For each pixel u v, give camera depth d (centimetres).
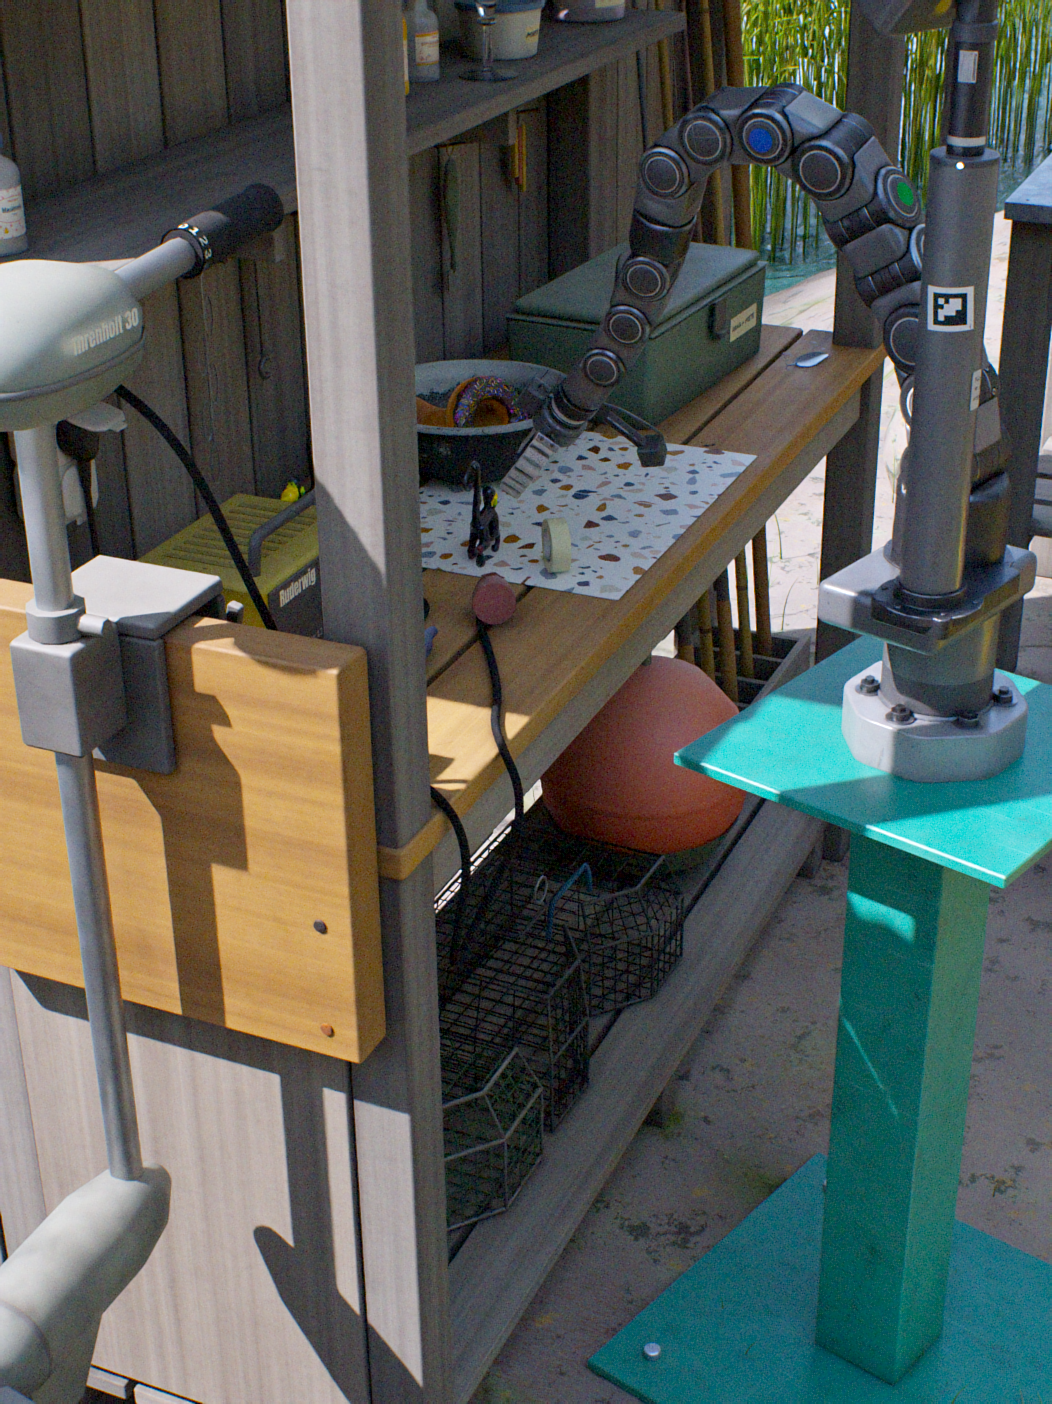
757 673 358.4
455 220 258.4
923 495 169.1
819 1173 251.1
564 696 193.7
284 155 199.4
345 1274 190.7
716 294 261.2
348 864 163.0
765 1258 238.2
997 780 186.3
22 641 156.8
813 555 419.6
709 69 312.6
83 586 165.5
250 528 199.1
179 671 161.5
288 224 227.1
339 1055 171.9
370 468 153.0
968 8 152.9
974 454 176.7
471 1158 243.8
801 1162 255.0
